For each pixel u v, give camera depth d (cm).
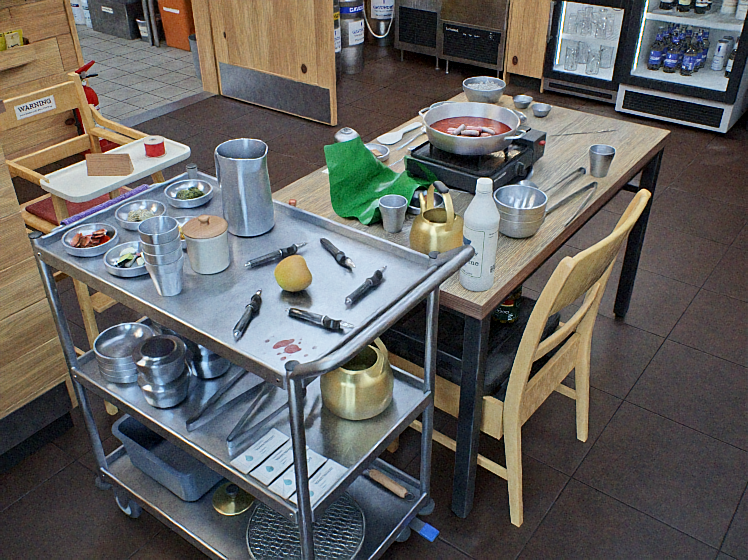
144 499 183.2
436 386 197.6
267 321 136.6
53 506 207.9
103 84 504.7
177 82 507.9
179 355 160.2
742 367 254.9
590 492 210.2
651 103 434.3
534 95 481.4
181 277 143.2
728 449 223.7
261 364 123.3
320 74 425.7
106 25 602.5
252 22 440.0
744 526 200.7
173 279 141.3
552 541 196.7
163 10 562.8
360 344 115.8
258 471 149.0
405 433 229.6
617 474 215.6
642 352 261.8
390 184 211.5
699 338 268.3
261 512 182.2
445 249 172.6
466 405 180.9
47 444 227.4
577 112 257.5
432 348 160.0
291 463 151.4
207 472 183.5
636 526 200.6
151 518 203.9
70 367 174.1
